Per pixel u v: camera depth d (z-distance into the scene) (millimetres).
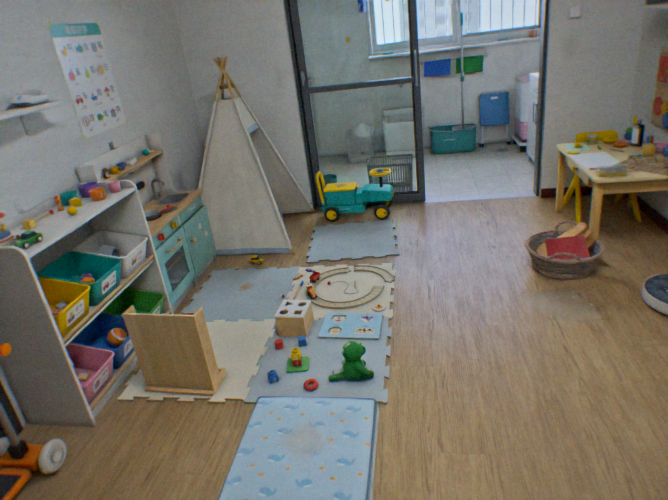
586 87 3370
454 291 2656
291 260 3263
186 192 3213
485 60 5028
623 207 3383
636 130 3023
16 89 2139
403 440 1772
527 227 3280
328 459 1614
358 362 2039
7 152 2075
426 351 2218
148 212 2864
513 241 3116
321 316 2574
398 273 2918
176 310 2841
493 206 3689
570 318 2310
